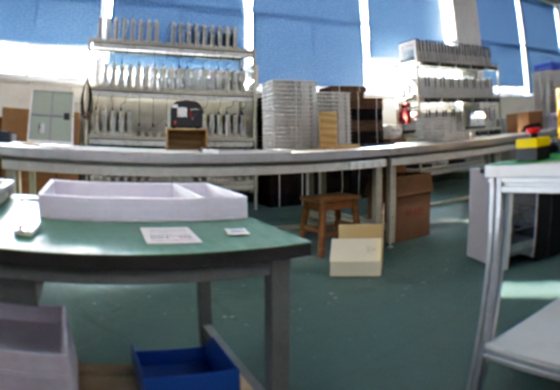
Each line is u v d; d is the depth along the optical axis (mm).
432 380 981
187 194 1130
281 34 5957
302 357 1267
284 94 3331
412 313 1578
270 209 4829
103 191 1231
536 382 781
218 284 2138
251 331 1515
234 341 1413
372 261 2204
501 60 7741
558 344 679
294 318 1652
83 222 875
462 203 4285
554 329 764
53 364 594
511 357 723
